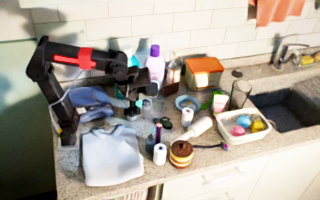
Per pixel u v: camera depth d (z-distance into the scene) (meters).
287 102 1.767
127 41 1.322
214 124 1.281
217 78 1.430
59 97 0.963
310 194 1.760
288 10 1.386
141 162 1.066
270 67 1.667
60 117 1.020
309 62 1.697
